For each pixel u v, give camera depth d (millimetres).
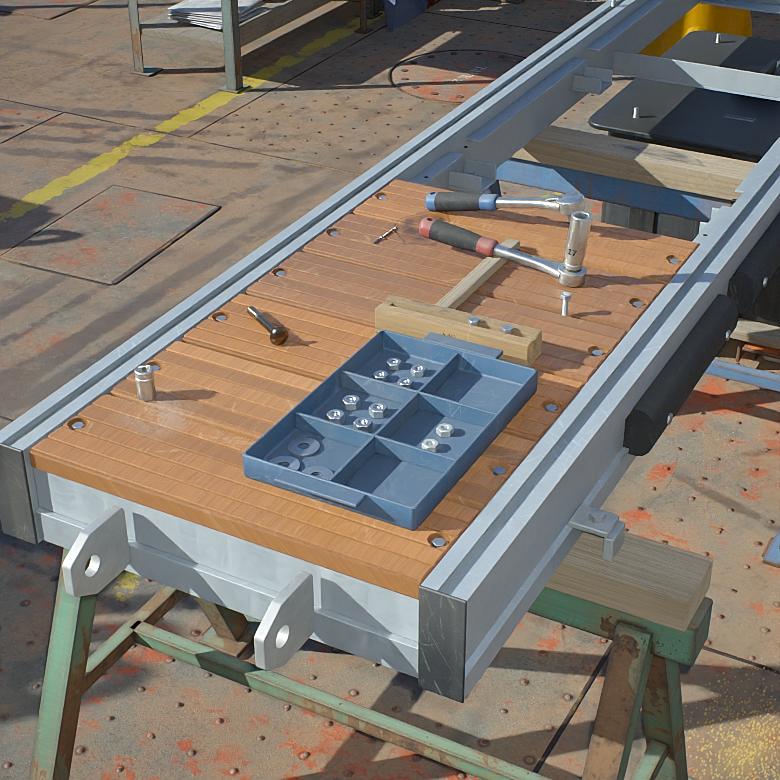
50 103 4695
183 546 1565
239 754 2231
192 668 2397
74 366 3247
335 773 2196
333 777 2189
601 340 1813
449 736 2261
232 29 4661
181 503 1524
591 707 2314
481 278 1936
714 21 4748
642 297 1913
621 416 1710
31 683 2369
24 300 3520
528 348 1734
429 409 1662
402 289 1934
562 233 2082
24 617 2510
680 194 2661
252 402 1694
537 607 1711
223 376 1742
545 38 5247
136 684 2365
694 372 1854
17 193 4075
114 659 2124
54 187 4109
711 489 2827
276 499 1524
